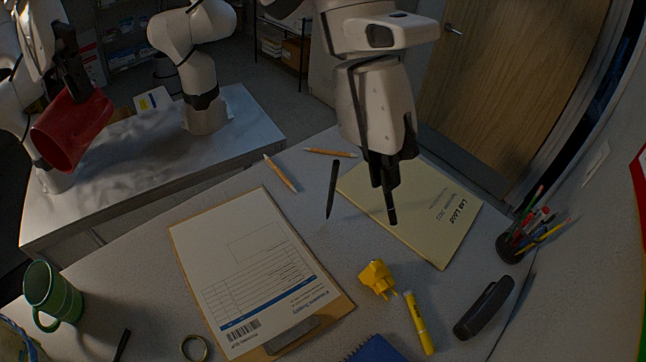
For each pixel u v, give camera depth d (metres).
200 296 0.368
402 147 0.325
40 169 0.443
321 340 0.352
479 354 0.335
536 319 0.295
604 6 0.769
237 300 0.378
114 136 0.721
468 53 1.565
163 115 0.832
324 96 2.473
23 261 0.810
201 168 0.682
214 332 0.329
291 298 0.396
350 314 0.390
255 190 0.552
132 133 0.745
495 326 0.373
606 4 0.753
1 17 0.201
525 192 1.673
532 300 0.358
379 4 0.235
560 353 0.177
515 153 1.589
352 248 0.485
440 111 1.925
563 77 1.151
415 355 0.340
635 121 0.288
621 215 0.230
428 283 0.441
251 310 0.370
